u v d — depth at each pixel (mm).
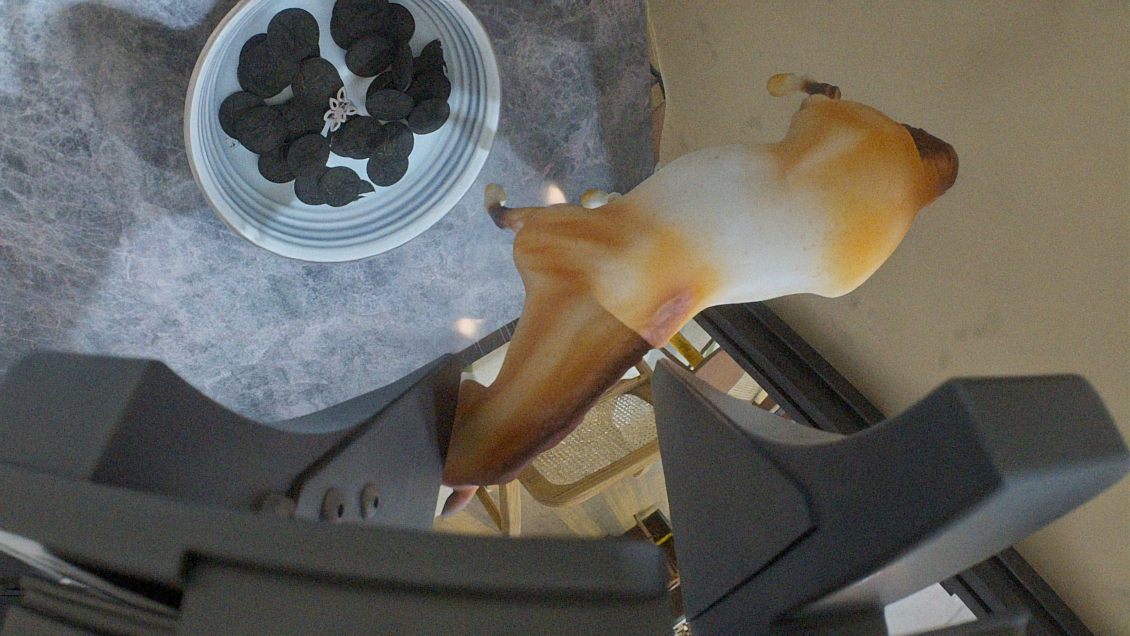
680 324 149
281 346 379
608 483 1123
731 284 146
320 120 282
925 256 275
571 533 3668
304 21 241
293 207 308
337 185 317
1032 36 154
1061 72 151
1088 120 149
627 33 365
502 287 475
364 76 283
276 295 349
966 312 265
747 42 298
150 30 202
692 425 111
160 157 245
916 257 282
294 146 278
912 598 5558
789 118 312
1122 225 153
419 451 112
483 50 276
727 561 87
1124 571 205
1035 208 190
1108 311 177
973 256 241
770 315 426
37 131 194
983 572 274
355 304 396
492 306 484
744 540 80
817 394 376
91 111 207
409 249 391
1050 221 186
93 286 261
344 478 73
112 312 279
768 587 71
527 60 339
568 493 1096
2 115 178
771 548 69
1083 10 131
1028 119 172
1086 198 164
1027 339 231
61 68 185
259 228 274
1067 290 194
